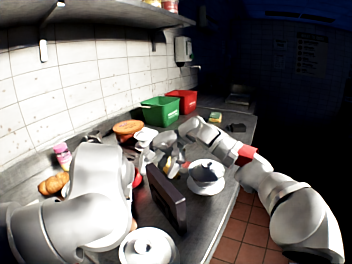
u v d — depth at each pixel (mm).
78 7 362
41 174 465
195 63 1582
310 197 125
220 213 353
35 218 68
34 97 443
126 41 784
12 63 331
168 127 851
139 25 779
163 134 409
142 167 390
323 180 1393
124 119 877
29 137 445
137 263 188
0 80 305
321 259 80
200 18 1427
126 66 832
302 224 106
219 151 332
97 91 706
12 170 368
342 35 1609
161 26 860
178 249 269
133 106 949
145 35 897
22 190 368
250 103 1270
